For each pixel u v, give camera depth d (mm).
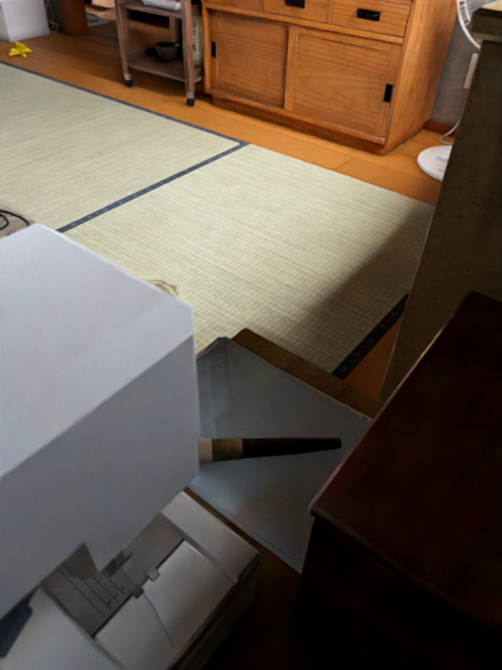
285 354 544
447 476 254
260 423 474
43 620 278
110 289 184
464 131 385
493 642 208
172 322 180
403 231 1514
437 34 1767
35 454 146
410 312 505
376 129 1847
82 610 283
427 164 1817
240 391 501
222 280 1313
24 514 154
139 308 176
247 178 1751
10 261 196
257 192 1676
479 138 381
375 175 1791
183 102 2309
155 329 175
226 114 2206
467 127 382
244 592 316
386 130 1821
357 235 1491
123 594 290
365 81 1782
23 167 1780
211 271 1341
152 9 2123
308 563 275
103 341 164
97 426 163
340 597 273
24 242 206
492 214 404
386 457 262
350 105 1865
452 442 269
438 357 317
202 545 312
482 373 307
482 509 241
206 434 464
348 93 1845
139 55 2415
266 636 343
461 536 231
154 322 176
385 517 237
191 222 1525
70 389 155
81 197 1626
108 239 1446
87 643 271
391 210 1608
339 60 1801
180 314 182
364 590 252
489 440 271
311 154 1911
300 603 312
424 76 1837
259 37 1971
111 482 184
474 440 271
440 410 285
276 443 436
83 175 1742
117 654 267
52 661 264
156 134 2025
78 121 2114
